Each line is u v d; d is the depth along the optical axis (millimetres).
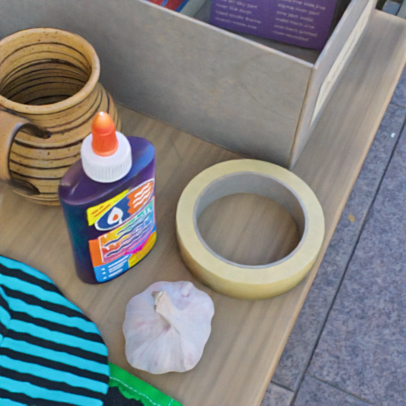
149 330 401
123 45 493
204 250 453
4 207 492
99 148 365
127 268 463
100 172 371
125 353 435
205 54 461
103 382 414
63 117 429
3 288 445
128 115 547
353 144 543
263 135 498
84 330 436
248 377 431
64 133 439
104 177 375
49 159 446
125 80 524
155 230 467
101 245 420
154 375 428
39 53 465
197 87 491
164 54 480
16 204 494
